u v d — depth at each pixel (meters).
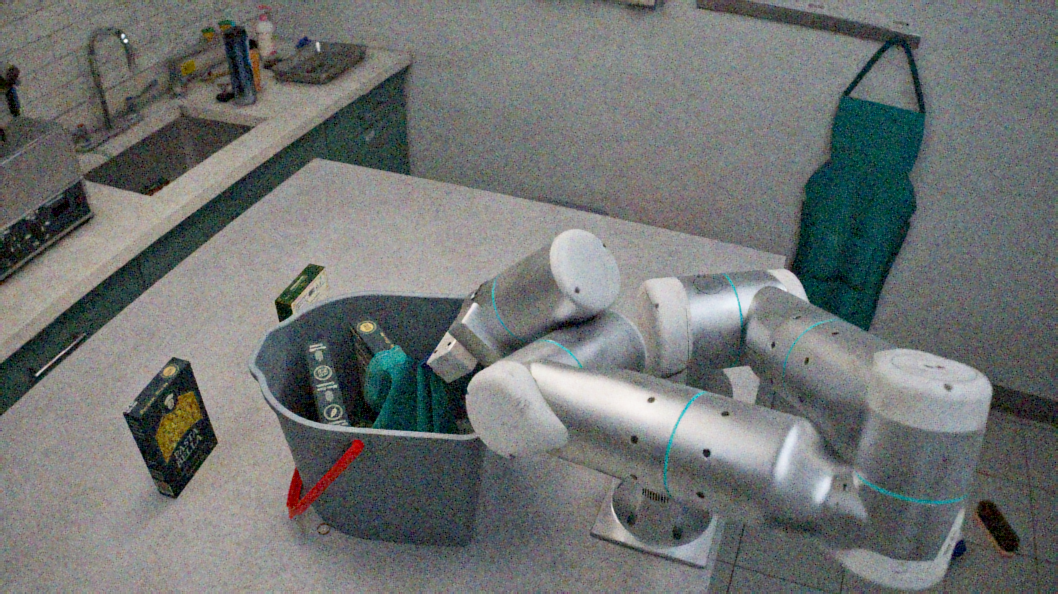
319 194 1.960
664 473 0.660
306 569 1.080
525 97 2.535
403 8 2.511
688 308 0.890
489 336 0.909
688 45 2.217
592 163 2.582
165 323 1.532
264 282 1.650
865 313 2.452
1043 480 2.194
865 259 2.314
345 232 1.812
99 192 1.813
